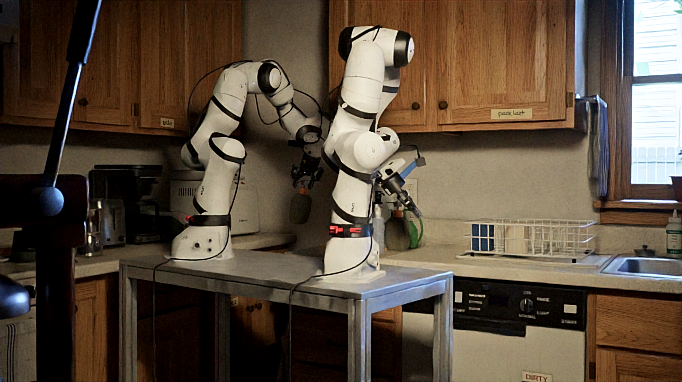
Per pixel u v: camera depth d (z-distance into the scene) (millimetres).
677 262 2258
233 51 3233
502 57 2368
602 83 2498
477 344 2138
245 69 2223
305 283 1628
